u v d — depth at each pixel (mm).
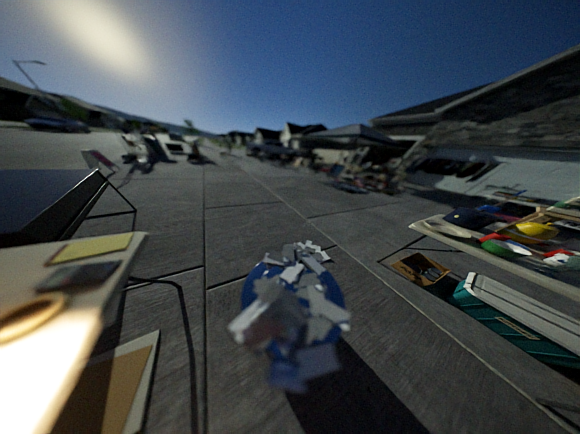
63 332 299
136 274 1014
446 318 982
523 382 722
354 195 3761
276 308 440
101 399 527
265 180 4156
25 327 286
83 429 472
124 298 863
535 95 4291
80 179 1059
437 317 981
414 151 7122
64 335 295
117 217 1620
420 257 1481
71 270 411
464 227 1096
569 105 3936
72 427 473
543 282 640
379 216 2588
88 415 495
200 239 1439
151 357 641
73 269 414
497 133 4987
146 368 609
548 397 682
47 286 364
